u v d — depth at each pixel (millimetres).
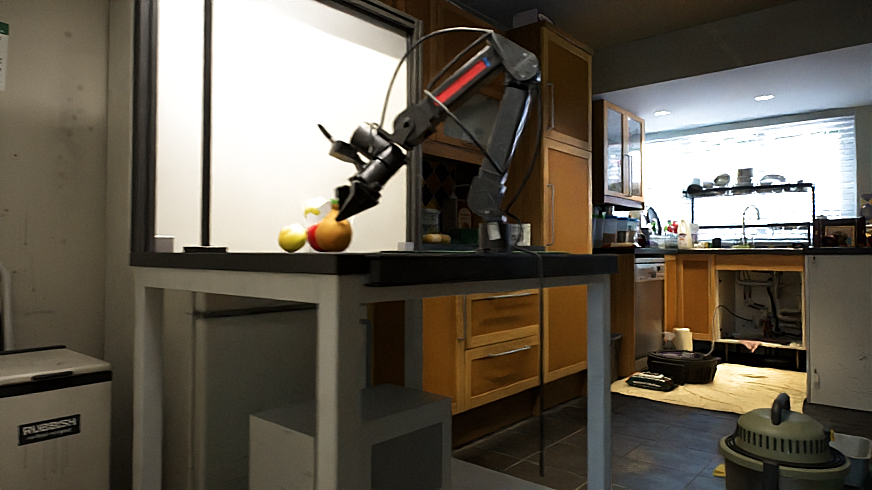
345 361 795
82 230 1901
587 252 3460
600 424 1412
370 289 832
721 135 5108
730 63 3567
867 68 3543
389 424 1289
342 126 1693
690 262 4662
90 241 1919
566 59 3279
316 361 1778
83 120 1908
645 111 4630
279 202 1527
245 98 1455
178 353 1577
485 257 977
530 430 2801
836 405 3245
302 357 1737
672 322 4650
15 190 1761
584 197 3436
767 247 4829
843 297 3234
